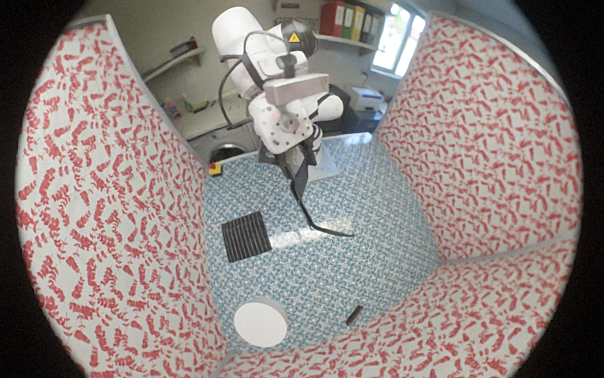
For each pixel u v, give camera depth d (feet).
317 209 2.038
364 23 1.475
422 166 1.847
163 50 1.113
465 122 0.782
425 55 0.830
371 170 2.417
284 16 1.632
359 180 2.299
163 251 0.869
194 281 1.141
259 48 0.382
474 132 0.691
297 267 1.629
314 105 1.285
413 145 1.933
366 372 0.357
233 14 0.230
